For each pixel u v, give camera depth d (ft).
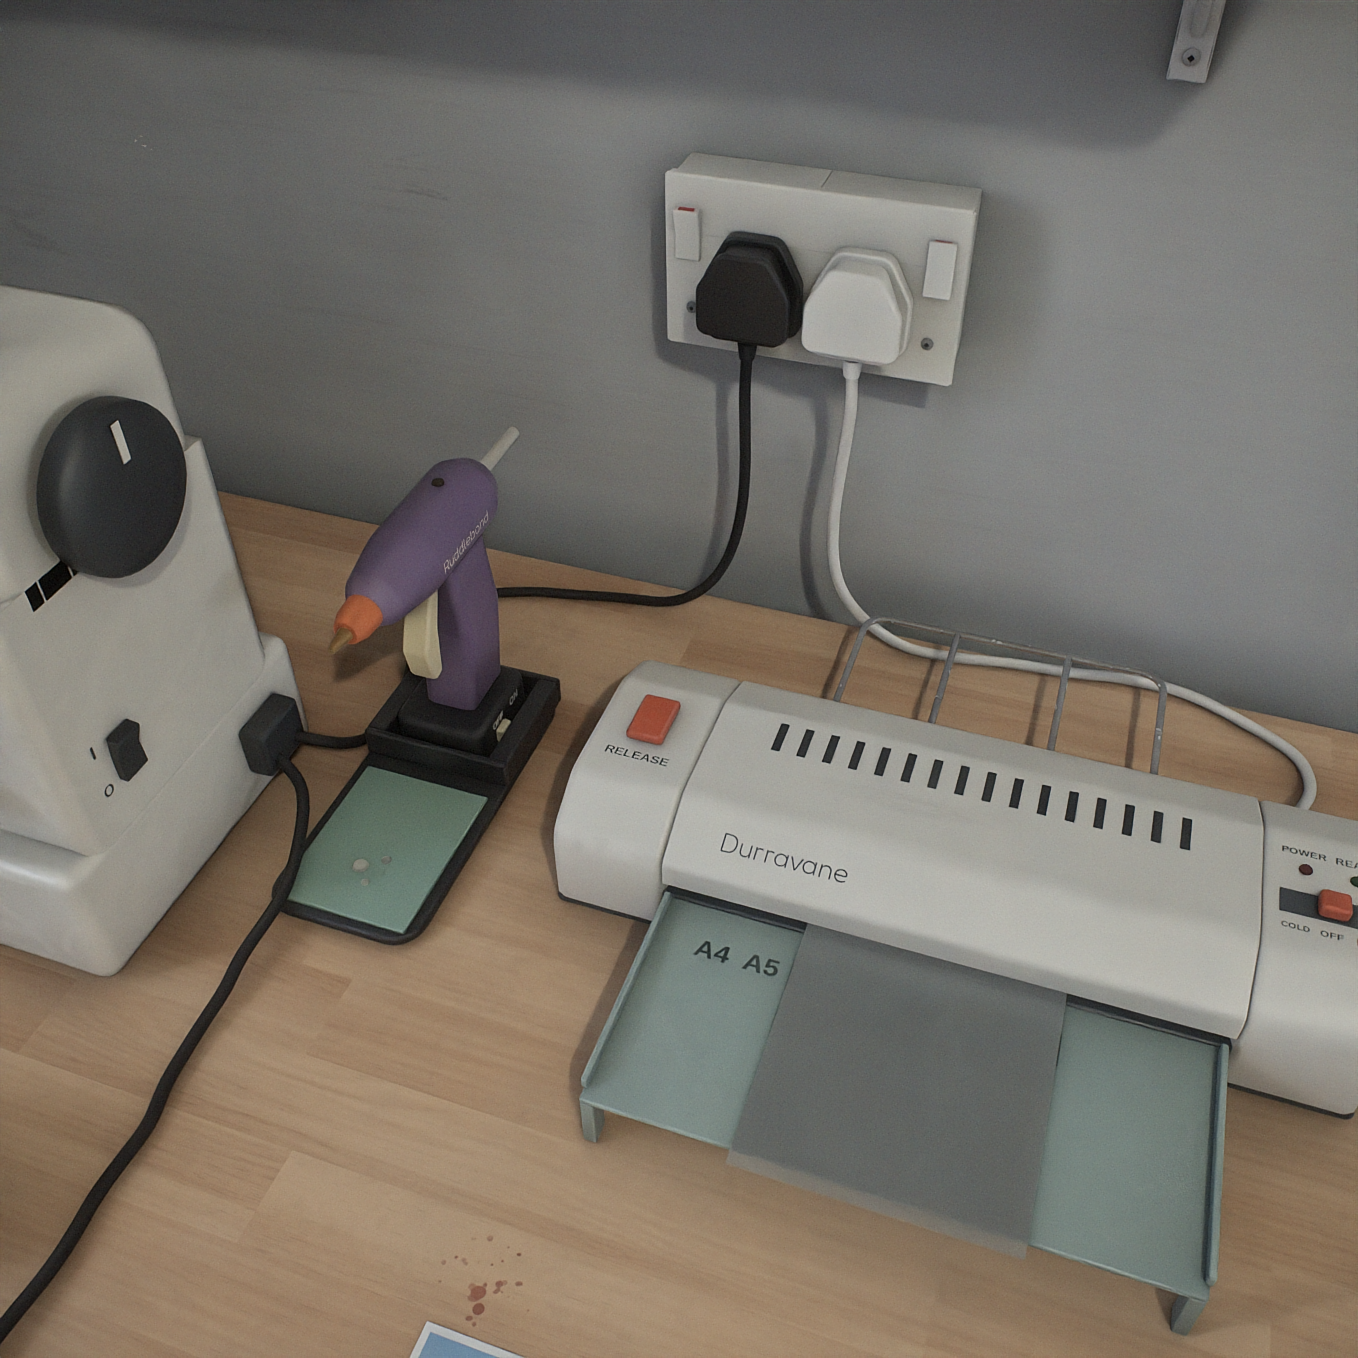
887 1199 1.589
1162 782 1.958
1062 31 1.852
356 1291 1.611
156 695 1.859
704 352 2.378
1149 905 1.756
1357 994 1.674
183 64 2.352
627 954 1.976
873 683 2.417
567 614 2.567
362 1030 1.882
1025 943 1.765
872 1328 1.576
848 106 2.015
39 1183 1.715
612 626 2.540
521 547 2.839
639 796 1.919
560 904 2.046
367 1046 1.862
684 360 2.402
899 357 2.133
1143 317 2.073
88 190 2.605
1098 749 2.289
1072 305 2.099
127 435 1.586
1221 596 2.349
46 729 1.666
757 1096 1.687
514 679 2.275
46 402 1.557
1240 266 1.976
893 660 2.463
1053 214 2.017
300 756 2.286
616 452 2.589
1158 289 2.038
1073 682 2.416
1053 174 1.980
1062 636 2.519
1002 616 2.535
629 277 2.330
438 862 2.065
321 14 2.203
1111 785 1.927
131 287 2.731
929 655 2.453
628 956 1.974
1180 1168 1.612
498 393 2.592
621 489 2.645
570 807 1.933
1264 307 2.002
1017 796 1.900
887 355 2.046
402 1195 1.701
